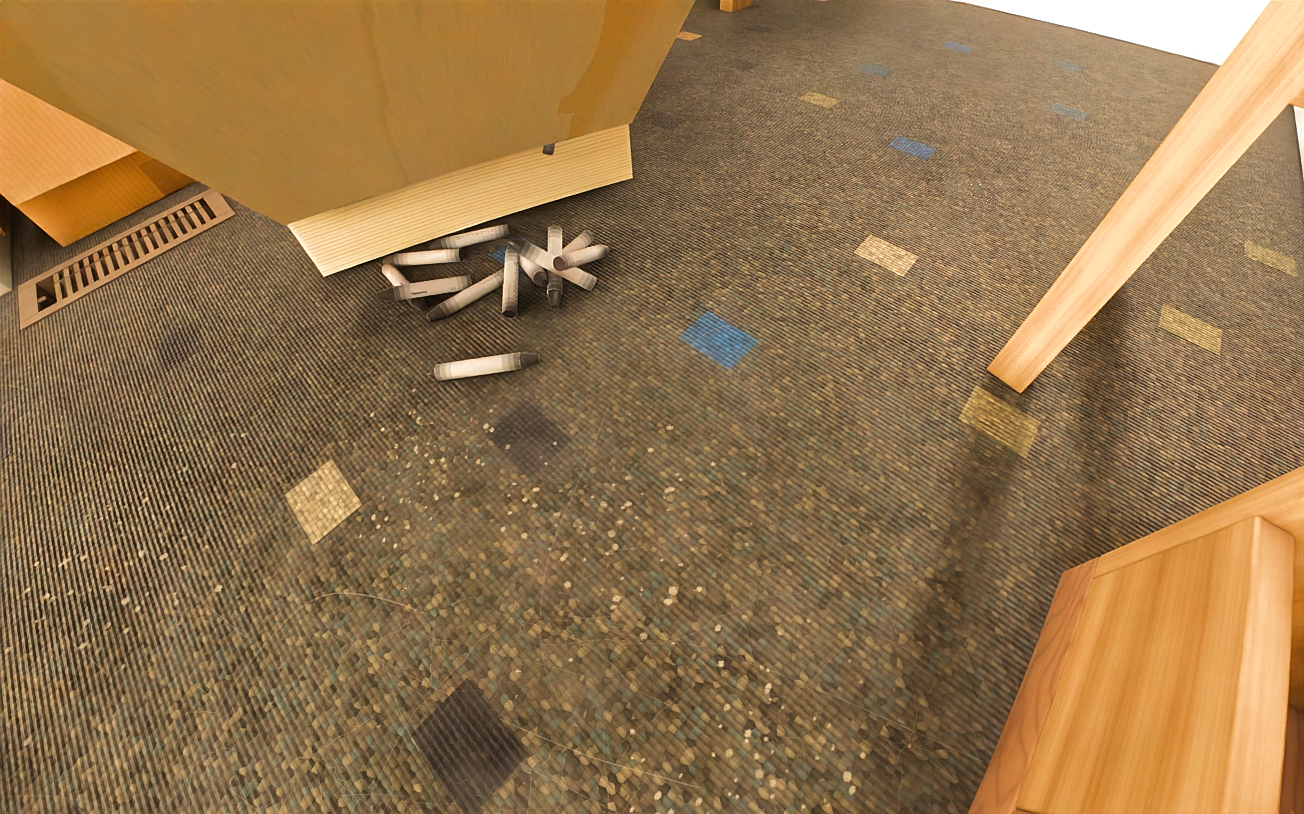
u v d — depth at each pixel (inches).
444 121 14.18
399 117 12.94
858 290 18.04
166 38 7.26
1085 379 15.16
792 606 11.43
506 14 10.37
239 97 9.44
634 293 18.28
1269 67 7.18
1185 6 46.55
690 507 13.11
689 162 24.19
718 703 10.23
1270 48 7.06
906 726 9.73
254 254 21.33
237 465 14.28
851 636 10.93
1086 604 9.63
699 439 14.38
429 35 10.09
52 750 9.52
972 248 19.49
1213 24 42.33
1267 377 14.91
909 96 29.20
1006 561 11.75
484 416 15.14
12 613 11.44
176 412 15.68
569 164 20.66
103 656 10.82
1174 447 13.44
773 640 10.98
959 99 28.99
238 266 20.82
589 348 16.69
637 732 9.93
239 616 11.48
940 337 16.49
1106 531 12.03
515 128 16.59
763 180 22.94
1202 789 5.03
